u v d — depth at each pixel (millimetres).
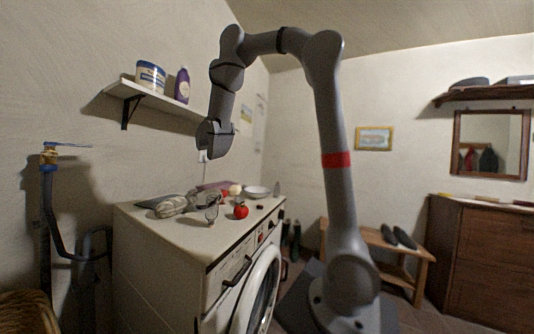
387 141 1257
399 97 1228
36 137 350
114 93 472
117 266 444
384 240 1057
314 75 206
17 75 310
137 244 379
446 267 875
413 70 1186
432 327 773
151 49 591
